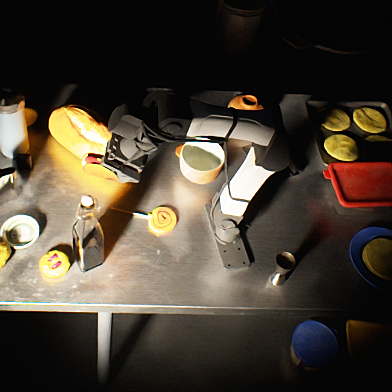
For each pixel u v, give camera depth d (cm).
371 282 147.0
